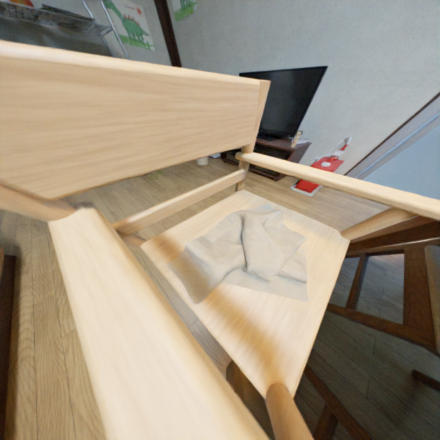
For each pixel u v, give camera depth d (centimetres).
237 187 39.6
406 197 15.9
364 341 46.8
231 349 14.9
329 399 28.6
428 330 24.7
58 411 35.3
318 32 73.2
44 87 7.0
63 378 39.4
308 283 20.4
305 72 75.1
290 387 13.0
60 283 58.8
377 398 37.9
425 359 43.9
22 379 39.1
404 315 29.2
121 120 9.9
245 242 22.5
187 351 6.1
